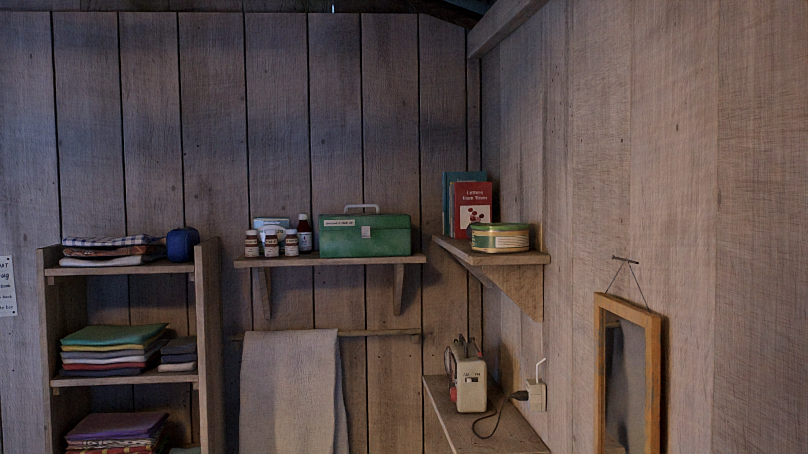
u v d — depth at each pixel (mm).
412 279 2865
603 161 1569
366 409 2885
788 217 932
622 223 1472
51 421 2394
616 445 1455
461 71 2827
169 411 2815
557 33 1869
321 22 2770
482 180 2671
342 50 2784
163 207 2763
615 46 1489
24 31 2673
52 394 2407
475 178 2668
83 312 2715
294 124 2785
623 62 1449
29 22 2673
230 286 2804
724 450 1099
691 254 1189
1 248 2716
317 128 2794
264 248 2704
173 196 2763
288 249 2596
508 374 2491
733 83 1054
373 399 2882
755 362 1013
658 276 1314
